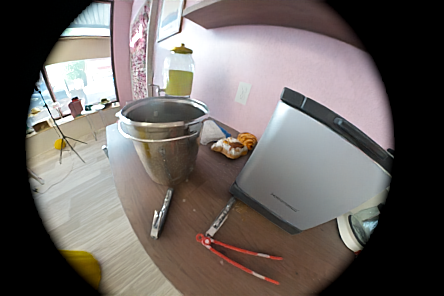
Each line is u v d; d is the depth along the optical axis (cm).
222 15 24.4
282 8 12.0
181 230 16.0
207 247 14.1
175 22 46.8
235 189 22.5
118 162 24.7
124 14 80.1
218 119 64.6
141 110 21.0
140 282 29.0
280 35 22.9
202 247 14.0
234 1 15.3
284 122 11.0
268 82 36.6
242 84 44.6
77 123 111.3
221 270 10.6
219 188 26.2
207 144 41.6
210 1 17.4
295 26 16.6
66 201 44.5
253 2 13.8
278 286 7.0
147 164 18.1
